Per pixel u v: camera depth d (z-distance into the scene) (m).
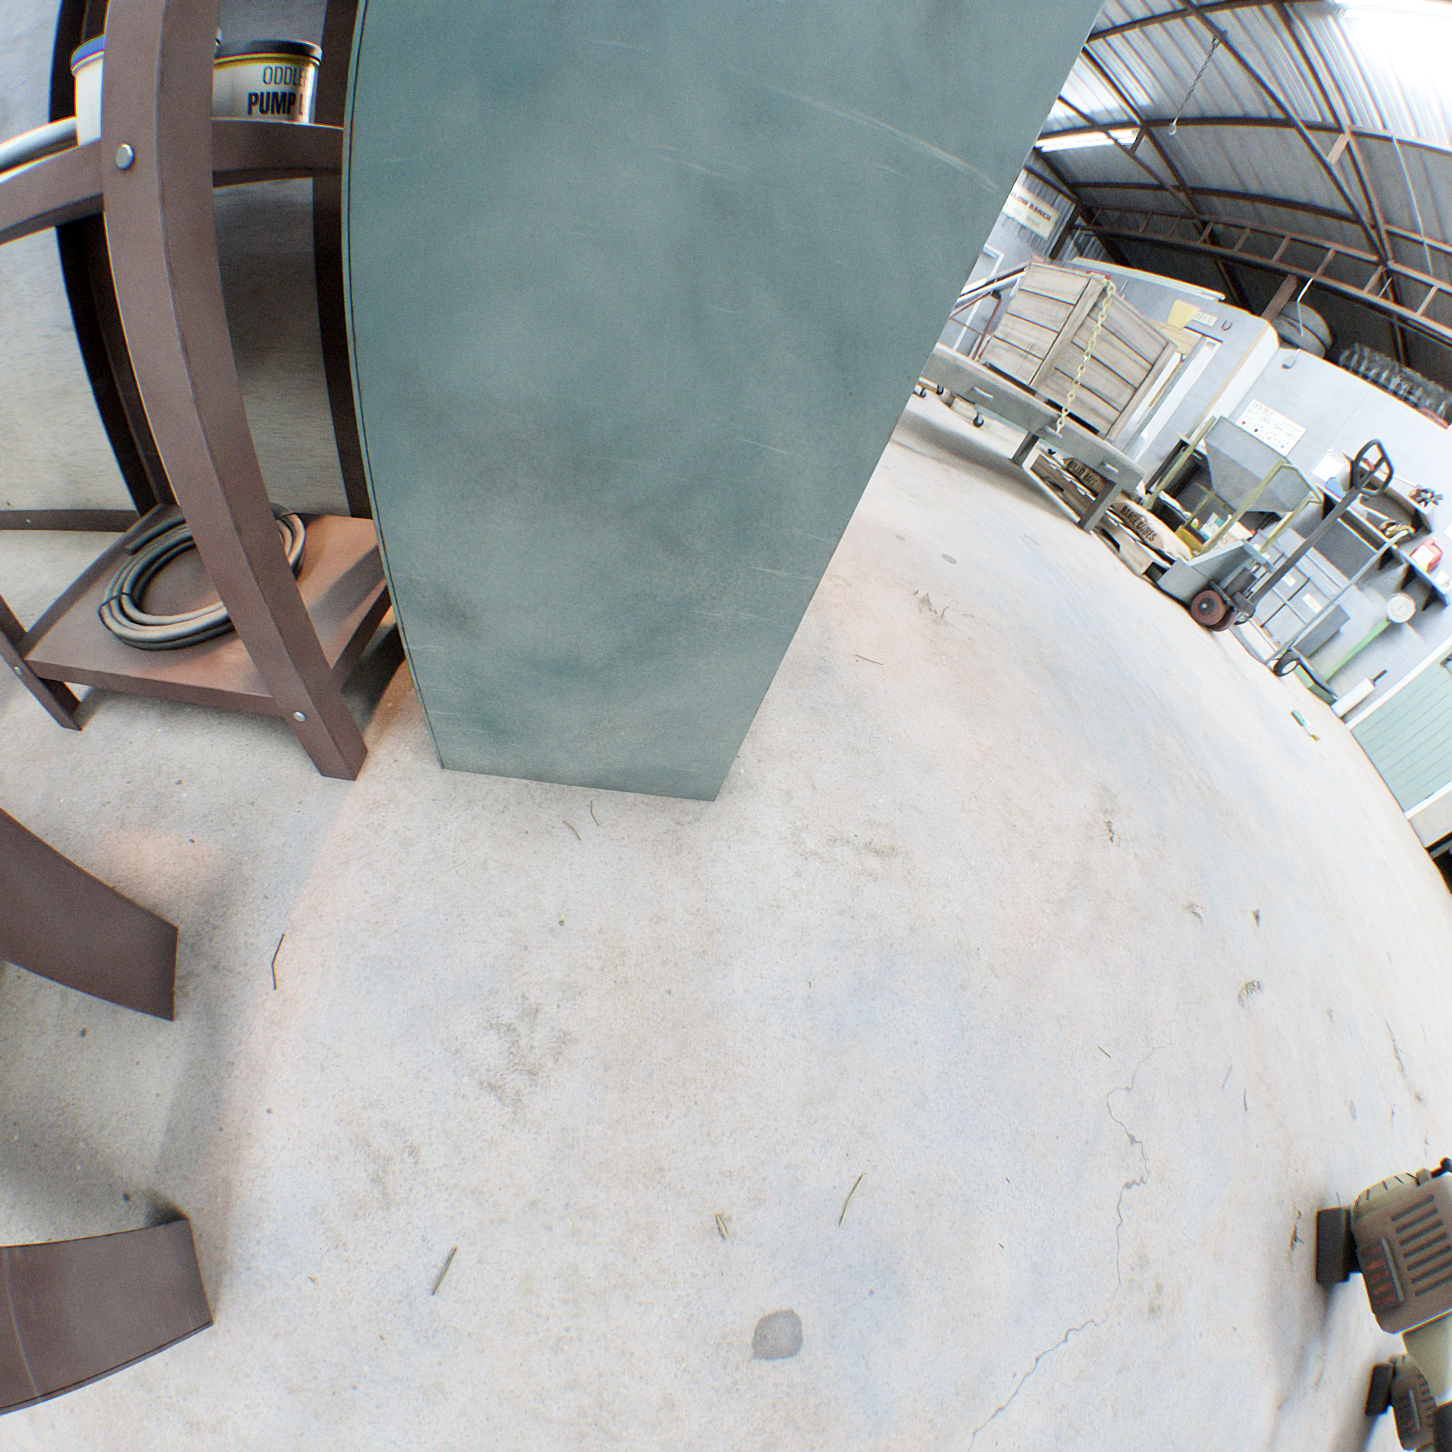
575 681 0.393
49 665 0.251
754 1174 0.343
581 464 0.255
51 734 0.301
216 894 0.320
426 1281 0.222
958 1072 0.444
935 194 0.154
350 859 0.390
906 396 0.235
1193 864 0.794
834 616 0.871
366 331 0.176
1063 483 2.519
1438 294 1.326
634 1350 0.233
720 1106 0.372
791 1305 0.280
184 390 0.147
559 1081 0.347
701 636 0.366
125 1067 0.207
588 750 0.468
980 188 0.150
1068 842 0.709
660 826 0.521
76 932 0.173
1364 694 2.567
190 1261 0.148
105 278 0.188
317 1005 0.311
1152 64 1.770
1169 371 4.103
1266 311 2.823
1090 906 0.641
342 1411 0.132
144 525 0.377
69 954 0.162
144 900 0.284
